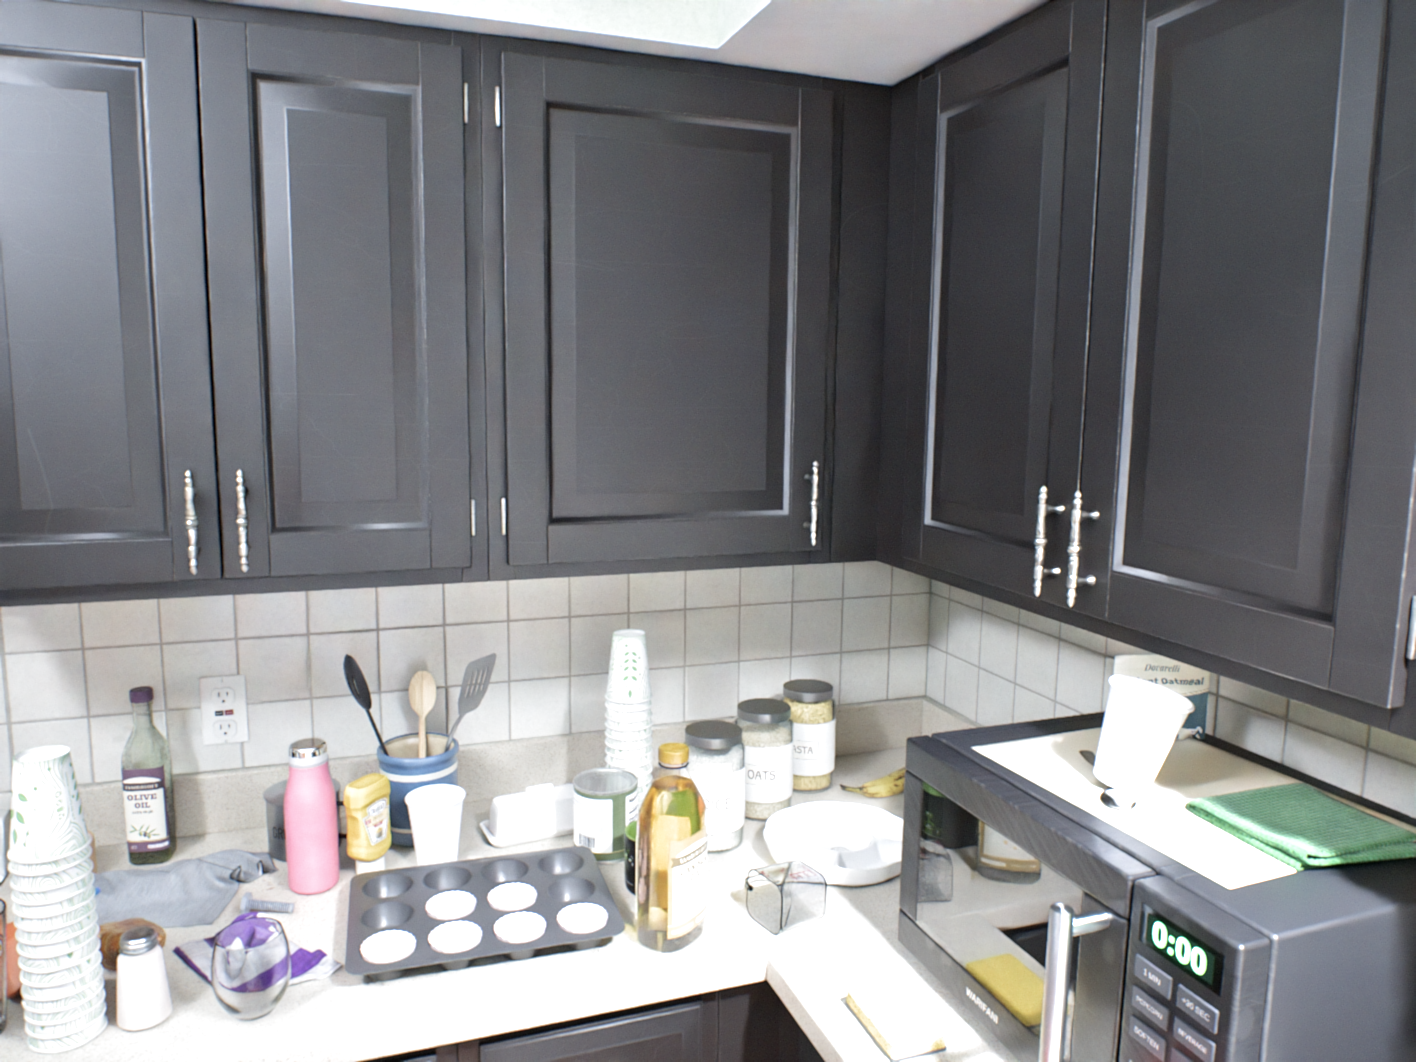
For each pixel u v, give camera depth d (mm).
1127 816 1036
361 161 1300
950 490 1419
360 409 1341
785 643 1969
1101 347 1121
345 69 1277
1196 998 836
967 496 1380
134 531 1274
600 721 1859
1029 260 1237
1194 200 992
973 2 1222
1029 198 1232
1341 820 1000
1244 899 866
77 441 1233
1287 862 927
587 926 1359
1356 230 838
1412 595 811
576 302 1420
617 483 1476
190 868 1456
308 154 1278
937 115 1410
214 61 1226
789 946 1328
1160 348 1042
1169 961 866
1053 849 1010
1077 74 1140
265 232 1279
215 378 1274
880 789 1805
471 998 1205
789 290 1533
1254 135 923
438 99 1320
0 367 1197
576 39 1373
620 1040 1271
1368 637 834
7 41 1151
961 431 1388
